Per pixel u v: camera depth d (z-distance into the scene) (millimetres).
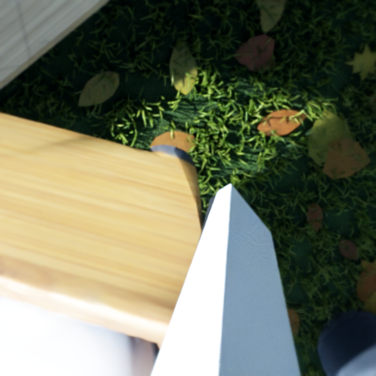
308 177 1170
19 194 84
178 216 85
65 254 77
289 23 1030
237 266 66
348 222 1251
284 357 62
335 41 1055
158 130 1094
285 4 1018
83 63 995
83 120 1062
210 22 1033
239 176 1162
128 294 73
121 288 73
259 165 1149
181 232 83
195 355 51
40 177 88
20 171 88
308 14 1047
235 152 1126
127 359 76
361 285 1294
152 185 90
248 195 1182
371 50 1104
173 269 77
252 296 65
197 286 63
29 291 72
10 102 1016
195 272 67
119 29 1010
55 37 279
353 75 1120
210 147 1126
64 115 1052
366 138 1179
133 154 95
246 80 1086
